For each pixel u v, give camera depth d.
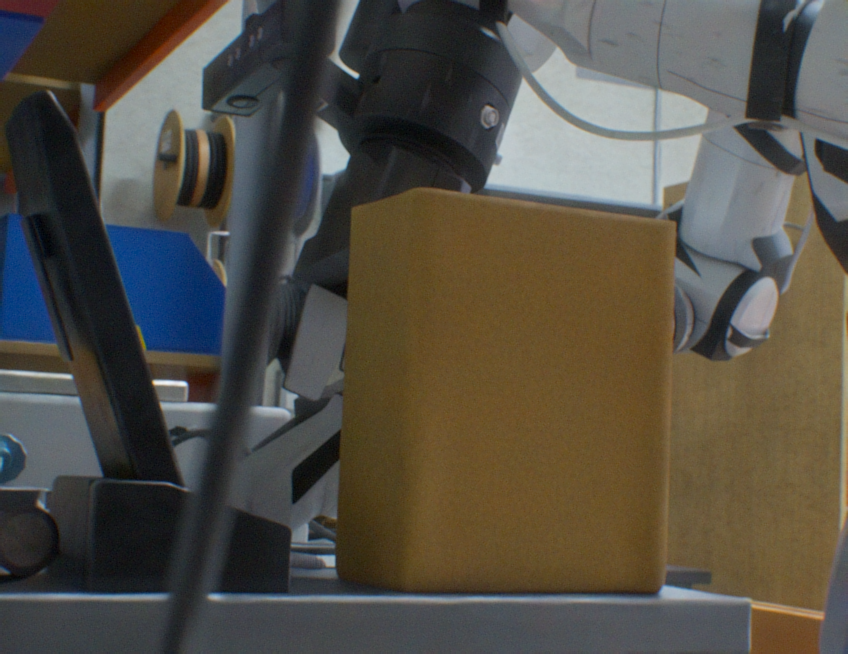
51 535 0.594
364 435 0.677
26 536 0.588
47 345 1.474
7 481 1.071
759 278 1.354
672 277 0.703
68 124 0.598
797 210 2.599
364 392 0.681
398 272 0.660
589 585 0.672
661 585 0.689
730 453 2.719
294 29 0.105
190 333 1.555
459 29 0.826
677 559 2.845
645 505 0.687
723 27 0.767
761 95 0.757
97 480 0.587
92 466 1.148
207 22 4.355
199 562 0.126
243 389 0.118
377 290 0.678
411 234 0.649
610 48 0.812
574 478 0.671
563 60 4.826
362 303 0.691
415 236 0.647
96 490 0.579
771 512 2.598
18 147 0.627
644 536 0.686
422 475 0.637
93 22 1.994
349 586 0.656
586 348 0.679
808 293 2.554
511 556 0.655
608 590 0.677
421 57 0.820
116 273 0.601
